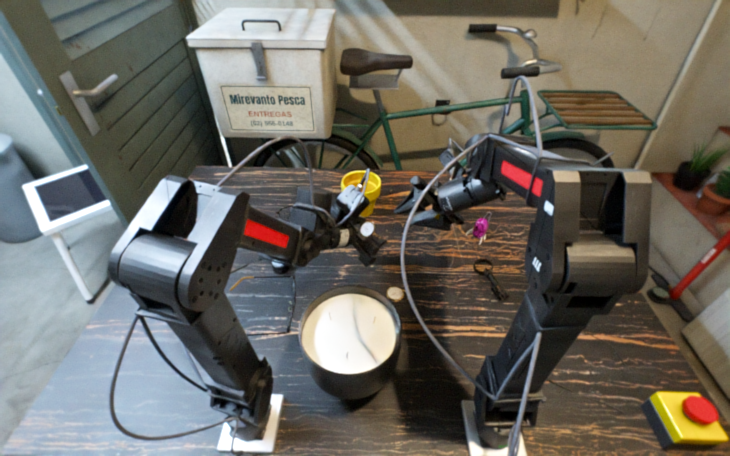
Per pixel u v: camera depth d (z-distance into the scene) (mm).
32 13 797
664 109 1665
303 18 1290
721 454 559
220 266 335
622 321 735
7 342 1532
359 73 1275
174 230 355
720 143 1801
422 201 630
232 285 797
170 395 620
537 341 365
